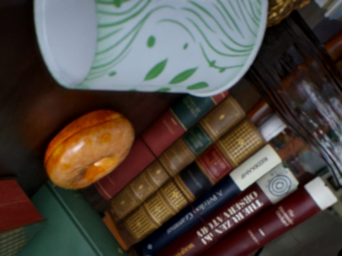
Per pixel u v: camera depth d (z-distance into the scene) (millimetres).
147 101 358
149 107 376
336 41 859
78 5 148
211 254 431
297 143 6013
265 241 400
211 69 190
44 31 172
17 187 308
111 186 462
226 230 421
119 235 1270
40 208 382
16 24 169
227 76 204
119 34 143
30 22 174
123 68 157
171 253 451
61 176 303
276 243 13525
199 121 409
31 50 191
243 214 408
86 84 159
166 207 441
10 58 186
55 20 163
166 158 428
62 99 253
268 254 12722
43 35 172
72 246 377
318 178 363
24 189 352
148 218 453
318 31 1569
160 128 421
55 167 293
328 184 9844
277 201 397
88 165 306
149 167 441
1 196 286
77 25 153
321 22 1533
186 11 157
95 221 379
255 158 391
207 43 173
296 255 10167
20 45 183
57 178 306
